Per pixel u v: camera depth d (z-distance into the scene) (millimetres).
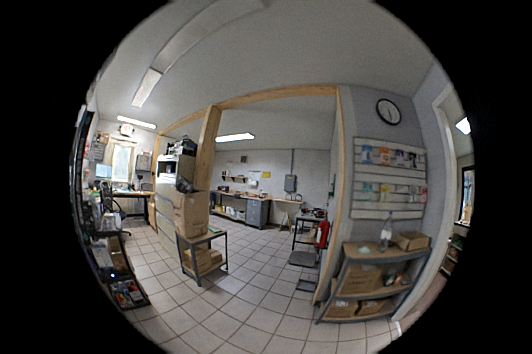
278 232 3457
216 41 567
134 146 2022
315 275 1539
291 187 3771
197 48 589
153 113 1562
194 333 324
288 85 1214
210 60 788
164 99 1257
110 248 326
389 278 525
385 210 803
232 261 1797
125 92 657
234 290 1130
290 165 3932
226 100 1559
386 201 735
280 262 1943
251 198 3625
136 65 384
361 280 600
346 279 647
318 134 2549
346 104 989
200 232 1292
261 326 625
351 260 639
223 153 4966
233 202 4612
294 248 2518
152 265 967
